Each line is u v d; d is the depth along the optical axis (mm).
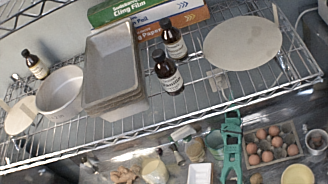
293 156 1002
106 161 1328
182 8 744
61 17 809
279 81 1110
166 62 592
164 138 1238
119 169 1251
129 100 582
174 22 779
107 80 715
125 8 729
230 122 919
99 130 1229
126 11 736
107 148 1258
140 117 1189
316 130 1011
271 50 635
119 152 1289
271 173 1027
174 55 695
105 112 600
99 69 732
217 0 821
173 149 1213
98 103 576
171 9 744
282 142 1047
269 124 1156
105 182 1259
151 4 731
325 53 818
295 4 846
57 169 1454
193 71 1027
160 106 1150
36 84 995
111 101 582
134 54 635
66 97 787
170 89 633
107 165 1313
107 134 1256
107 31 742
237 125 927
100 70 735
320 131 1005
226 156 856
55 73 798
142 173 1169
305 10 820
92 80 671
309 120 1097
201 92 1113
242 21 729
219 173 1105
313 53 932
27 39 848
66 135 1236
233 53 670
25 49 818
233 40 697
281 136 1064
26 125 778
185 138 1044
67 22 824
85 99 605
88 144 660
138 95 582
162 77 606
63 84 828
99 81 703
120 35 750
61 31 845
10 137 776
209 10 845
